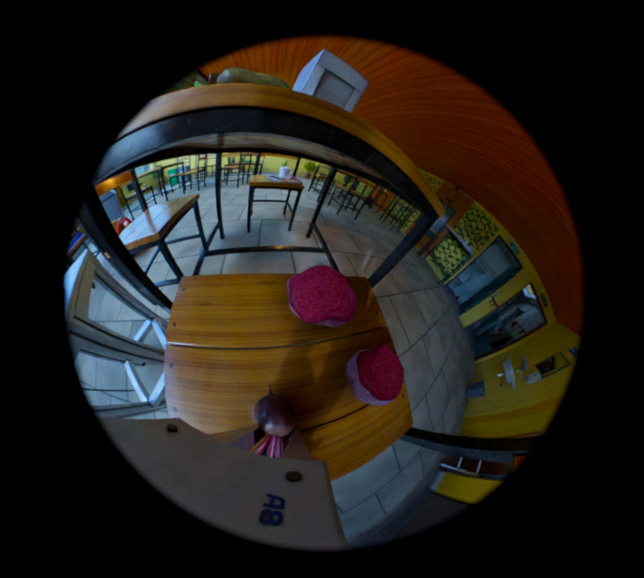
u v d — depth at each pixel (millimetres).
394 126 668
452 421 439
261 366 131
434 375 743
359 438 101
